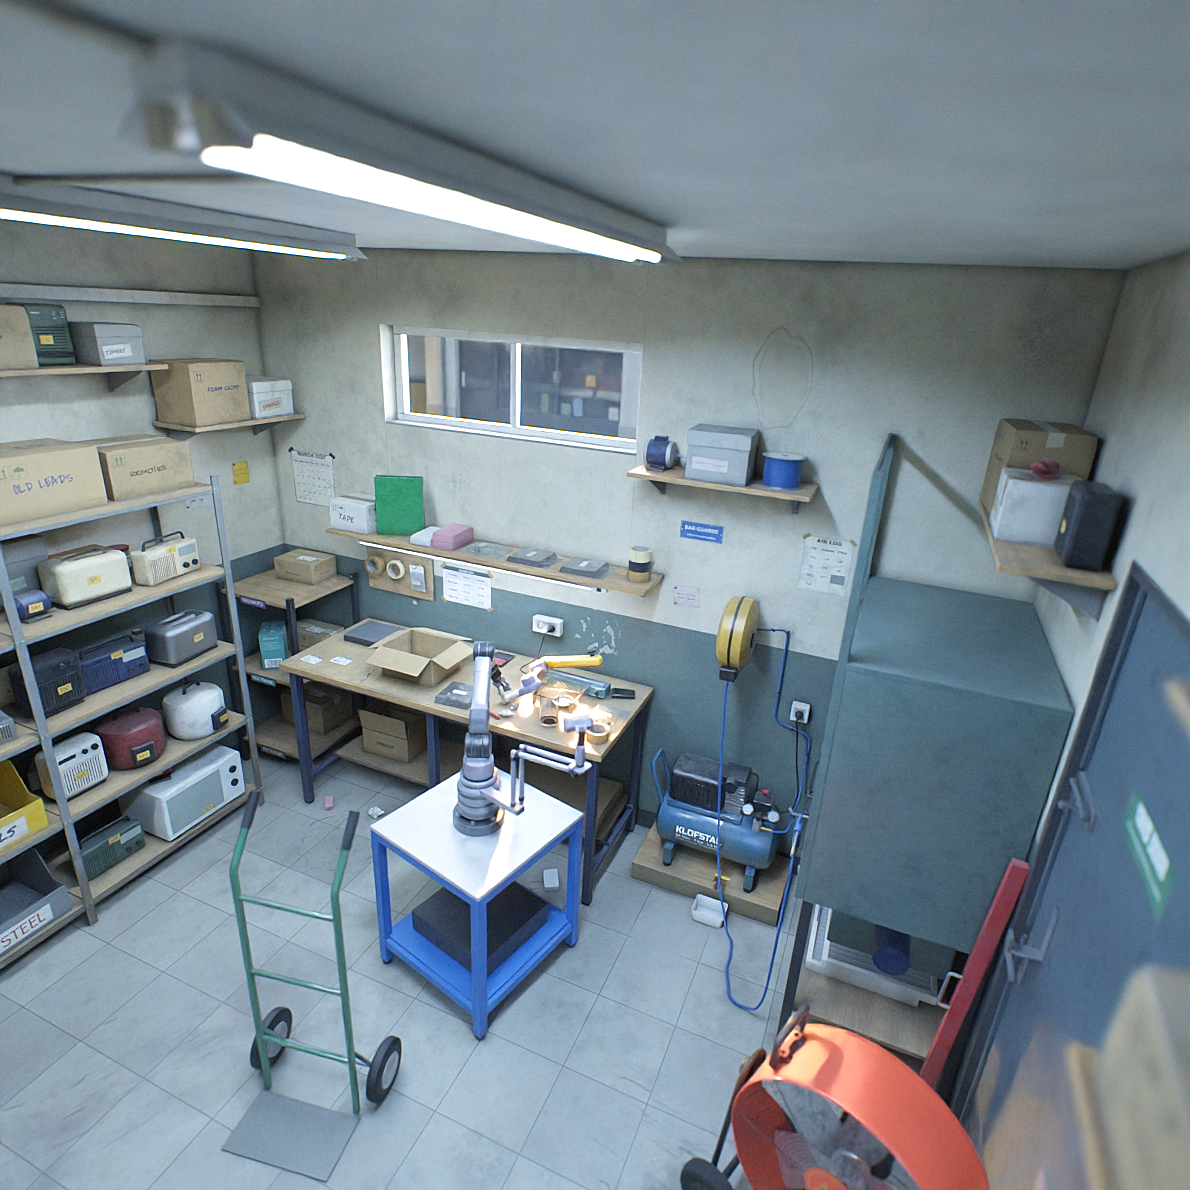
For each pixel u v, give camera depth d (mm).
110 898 3272
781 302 2846
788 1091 2095
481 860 2648
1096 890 1700
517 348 3462
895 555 2981
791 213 1624
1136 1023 744
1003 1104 2074
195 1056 2620
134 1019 2739
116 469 2932
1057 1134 1642
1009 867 2172
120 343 2963
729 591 3313
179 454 3158
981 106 787
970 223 1614
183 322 3476
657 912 3374
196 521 3740
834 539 3056
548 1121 2478
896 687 2176
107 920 3158
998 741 2110
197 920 3185
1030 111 794
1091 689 1893
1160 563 1611
